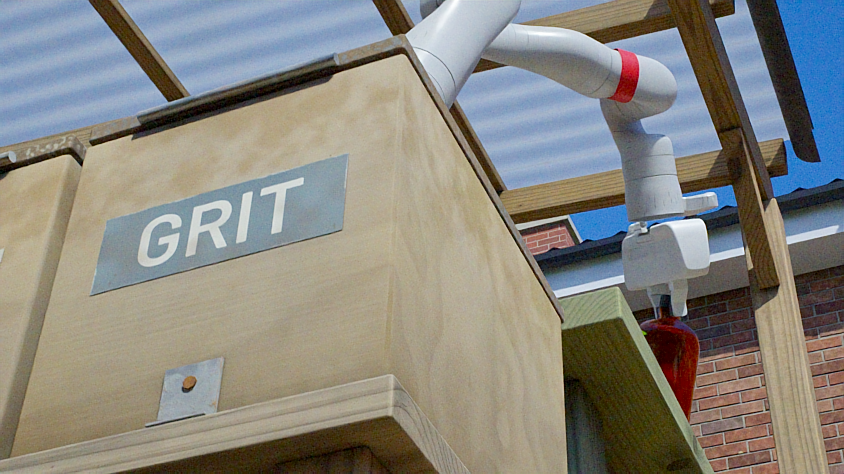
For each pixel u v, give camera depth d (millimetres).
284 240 657
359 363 591
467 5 1553
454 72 1487
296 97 721
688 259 1728
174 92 2923
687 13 2320
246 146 713
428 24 1514
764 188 2656
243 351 623
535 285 844
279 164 693
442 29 1509
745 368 7281
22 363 687
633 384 1015
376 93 697
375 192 652
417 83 716
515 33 1715
